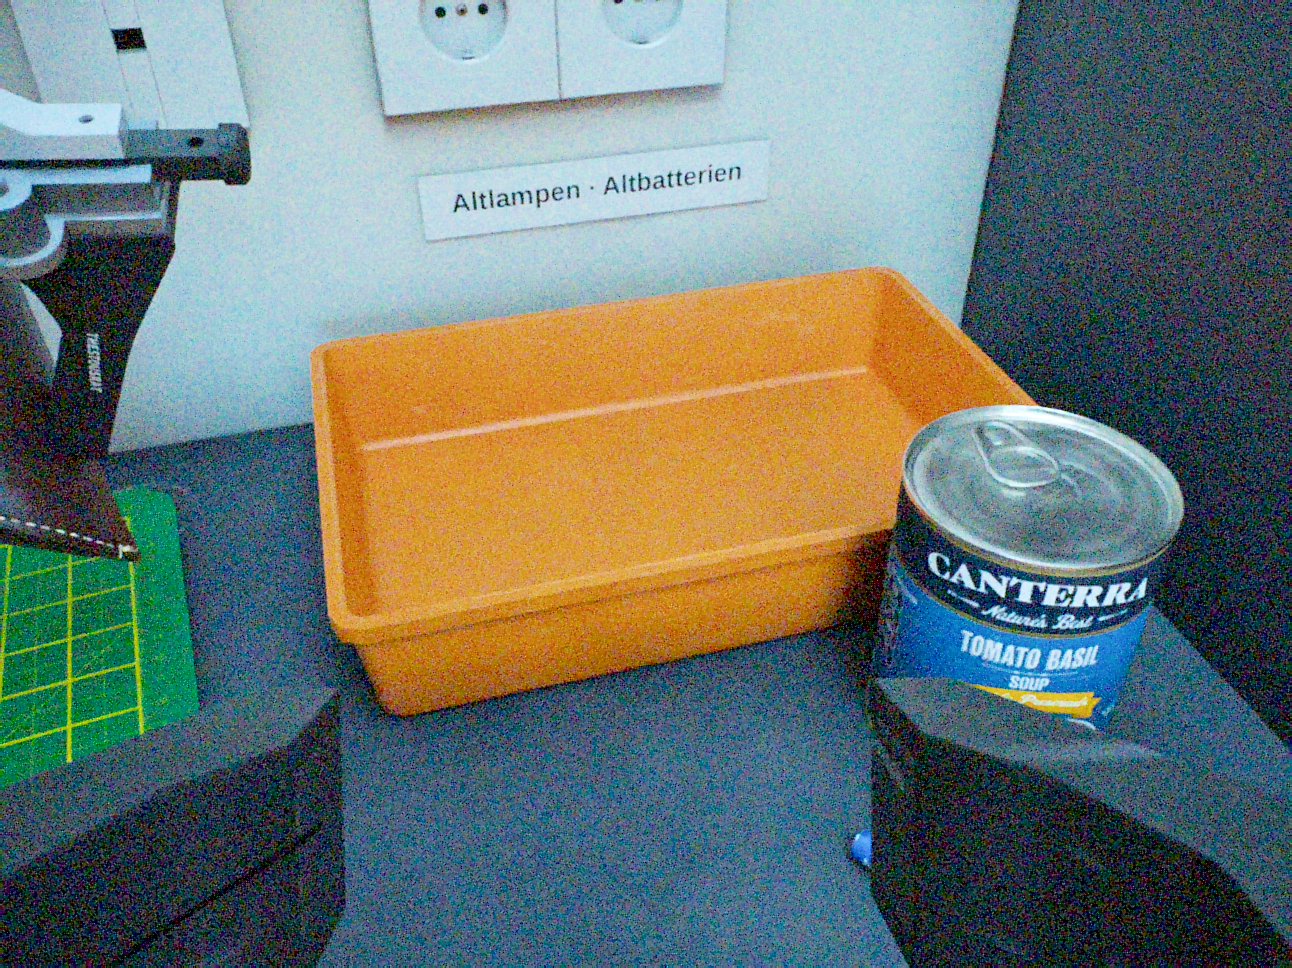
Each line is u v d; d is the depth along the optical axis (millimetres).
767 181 587
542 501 532
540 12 499
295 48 490
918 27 563
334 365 543
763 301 590
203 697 439
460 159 538
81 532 284
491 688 430
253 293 549
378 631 386
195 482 553
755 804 397
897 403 596
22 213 219
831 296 599
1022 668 354
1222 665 504
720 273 614
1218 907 77
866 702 432
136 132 237
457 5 497
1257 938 70
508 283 583
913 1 554
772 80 558
